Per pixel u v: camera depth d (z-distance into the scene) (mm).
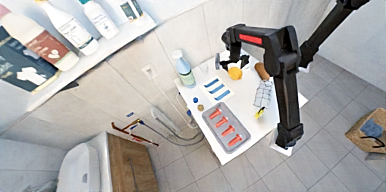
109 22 390
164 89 923
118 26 489
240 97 635
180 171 1258
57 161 742
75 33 337
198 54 833
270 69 311
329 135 1017
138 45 599
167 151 1420
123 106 841
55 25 301
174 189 1170
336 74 1304
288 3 845
